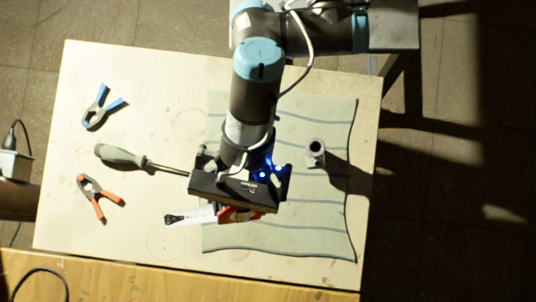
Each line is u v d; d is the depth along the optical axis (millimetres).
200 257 1295
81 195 1309
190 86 1330
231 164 973
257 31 917
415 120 2110
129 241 1299
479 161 2096
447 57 2131
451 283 2058
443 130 2106
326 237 1297
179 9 2150
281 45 934
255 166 971
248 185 946
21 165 1465
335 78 1330
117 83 1331
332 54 952
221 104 1324
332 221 1300
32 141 2109
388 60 1521
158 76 1332
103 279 1272
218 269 1293
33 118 2116
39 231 1302
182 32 2142
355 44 936
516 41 2135
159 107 1326
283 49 938
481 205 2082
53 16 2150
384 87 1684
